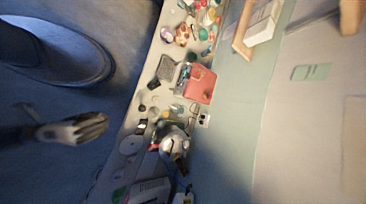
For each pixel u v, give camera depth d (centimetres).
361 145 33.5
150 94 76.8
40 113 110.2
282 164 42.5
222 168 60.7
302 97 43.3
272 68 54.5
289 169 41.0
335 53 41.7
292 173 40.3
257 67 61.1
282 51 54.2
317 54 44.6
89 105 124.4
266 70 56.5
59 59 94.3
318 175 36.7
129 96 143.9
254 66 62.9
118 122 139.6
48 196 119.2
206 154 73.3
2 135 39.8
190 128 97.1
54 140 41.3
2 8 101.6
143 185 75.4
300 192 38.5
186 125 97.1
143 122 72.3
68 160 121.5
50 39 92.3
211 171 66.2
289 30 53.6
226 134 64.4
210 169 67.2
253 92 58.3
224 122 68.3
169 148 64.9
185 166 81.2
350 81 37.5
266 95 52.6
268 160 45.8
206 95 68.2
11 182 109.1
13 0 103.5
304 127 40.7
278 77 51.6
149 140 79.0
